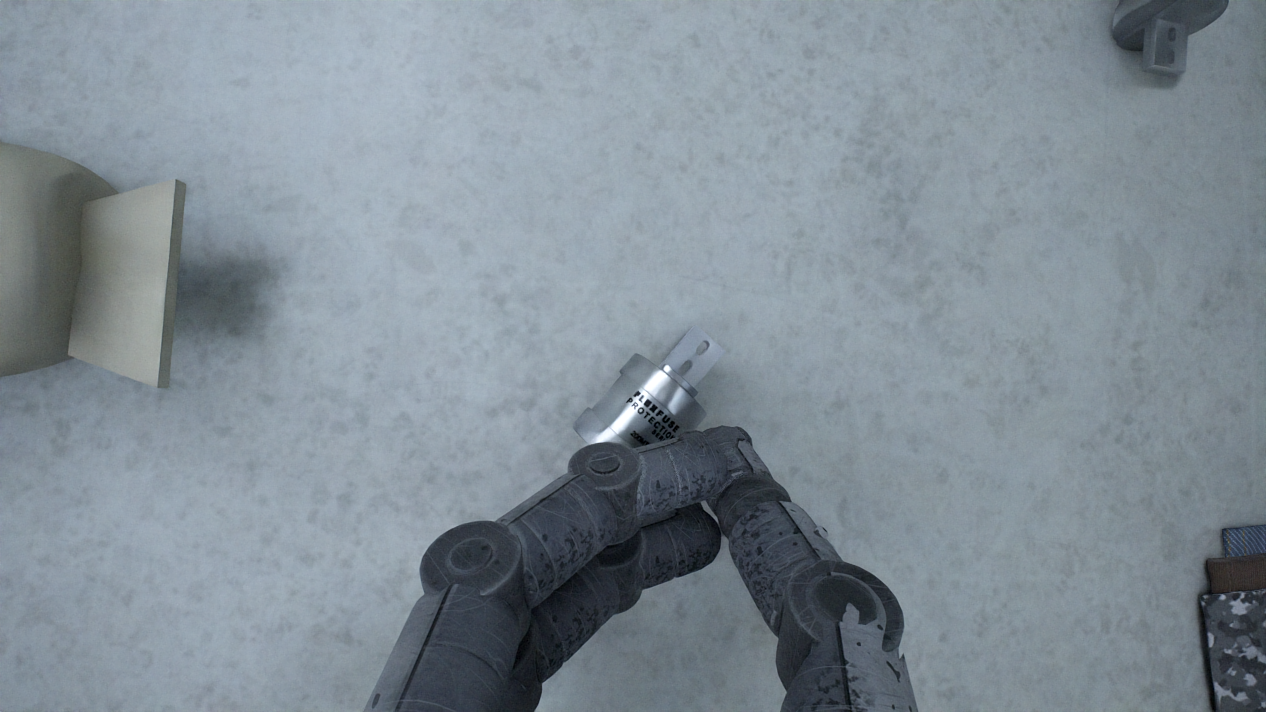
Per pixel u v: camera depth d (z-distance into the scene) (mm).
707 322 186
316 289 175
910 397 191
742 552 118
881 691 84
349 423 173
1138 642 193
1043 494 193
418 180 179
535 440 178
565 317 181
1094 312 199
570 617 115
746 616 181
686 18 191
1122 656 192
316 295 174
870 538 187
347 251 176
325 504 171
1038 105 201
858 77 196
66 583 163
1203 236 205
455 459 176
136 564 165
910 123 196
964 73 199
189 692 165
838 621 95
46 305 131
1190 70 208
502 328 179
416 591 172
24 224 126
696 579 180
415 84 181
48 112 170
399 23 182
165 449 168
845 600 99
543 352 180
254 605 168
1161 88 206
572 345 181
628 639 177
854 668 87
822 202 192
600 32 188
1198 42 209
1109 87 204
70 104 171
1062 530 193
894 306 192
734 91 191
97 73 172
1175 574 196
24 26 171
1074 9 205
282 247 174
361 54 180
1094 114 203
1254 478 201
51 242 130
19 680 161
